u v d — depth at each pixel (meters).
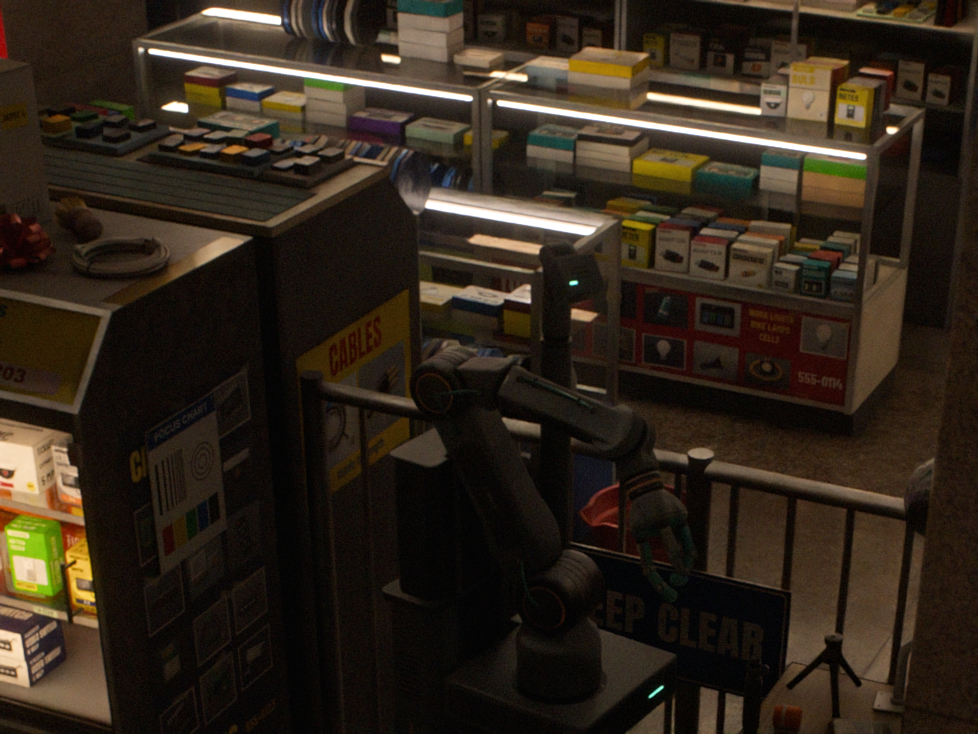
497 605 3.483
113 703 3.585
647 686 3.421
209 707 3.881
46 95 6.914
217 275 3.549
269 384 3.859
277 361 3.824
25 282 3.395
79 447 3.301
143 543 3.537
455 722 3.489
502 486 3.210
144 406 3.441
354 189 3.917
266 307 3.770
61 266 3.466
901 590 3.566
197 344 3.543
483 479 3.219
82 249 3.484
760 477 3.558
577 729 3.281
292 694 4.250
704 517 3.647
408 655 3.398
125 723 3.625
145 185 3.857
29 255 3.473
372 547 4.009
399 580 3.368
